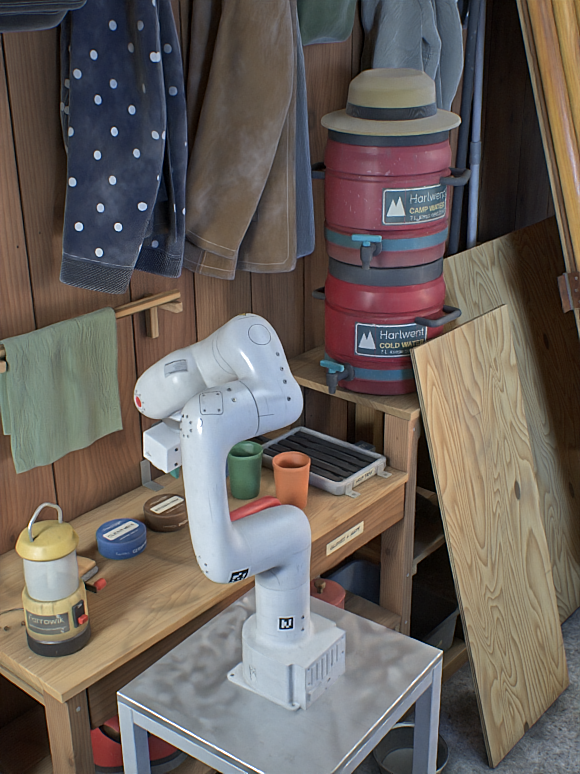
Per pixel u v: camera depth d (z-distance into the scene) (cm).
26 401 168.5
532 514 239.1
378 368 210.9
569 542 282.4
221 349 134.6
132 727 147.2
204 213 189.1
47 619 153.0
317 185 226.8
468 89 243.7
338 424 257.8
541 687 242.0
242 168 187.1
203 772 182.7
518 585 234.3
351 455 214.3
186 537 188.4
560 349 290.4
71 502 194.0
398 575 222.6
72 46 160.4
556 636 247.4
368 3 218.7
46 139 168.9
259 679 145.0
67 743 154.2
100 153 166.5
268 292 223.3
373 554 231.5
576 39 244.3
